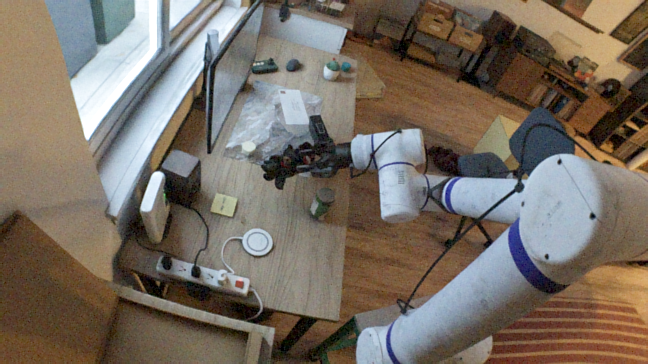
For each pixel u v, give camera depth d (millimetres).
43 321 461
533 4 3177
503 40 3365
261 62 1648
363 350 786
